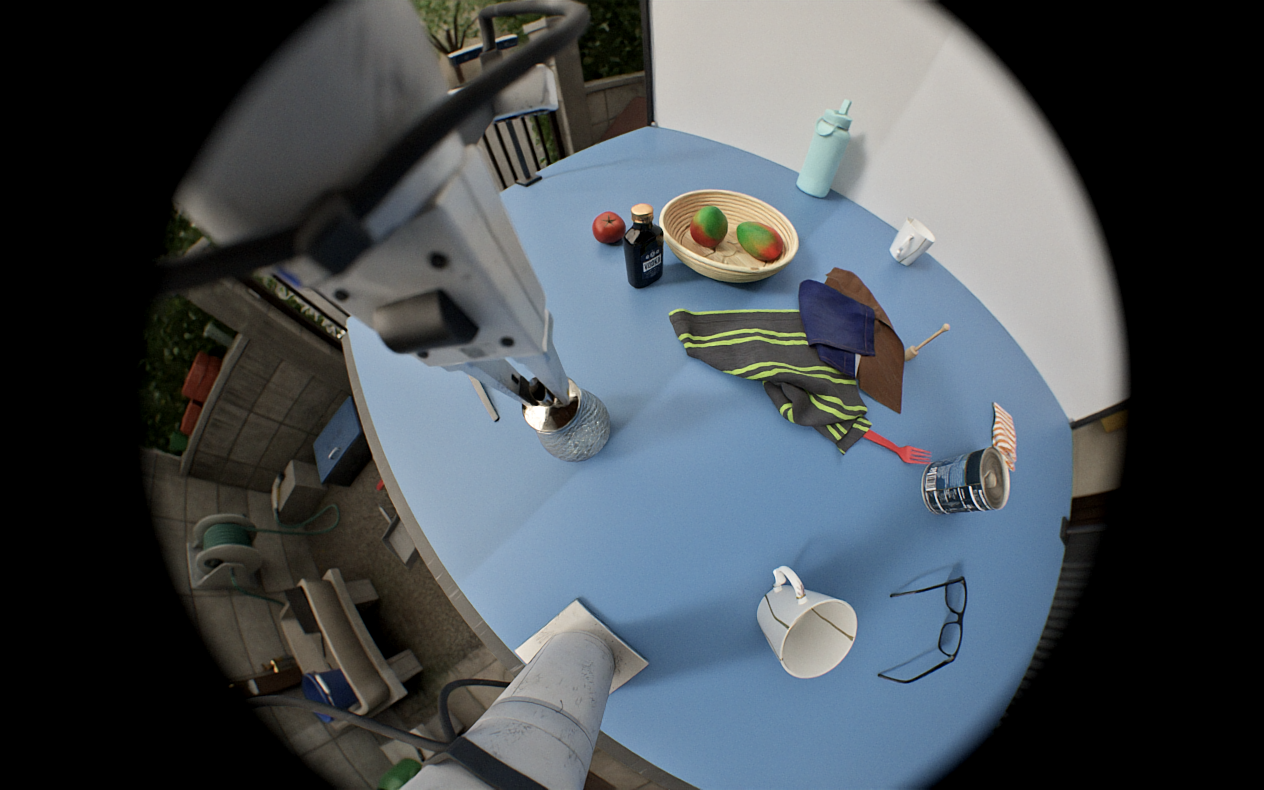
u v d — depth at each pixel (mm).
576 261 490
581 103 1005
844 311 380
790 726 180
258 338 565
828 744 151
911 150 328
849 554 270
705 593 276
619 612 274
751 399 364
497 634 264
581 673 178
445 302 78
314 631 481
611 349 409
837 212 532
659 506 322
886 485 296
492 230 77
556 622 265
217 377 438
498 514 328
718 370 384
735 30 347
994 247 298
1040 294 233
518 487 341
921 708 132
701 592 277
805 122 474
